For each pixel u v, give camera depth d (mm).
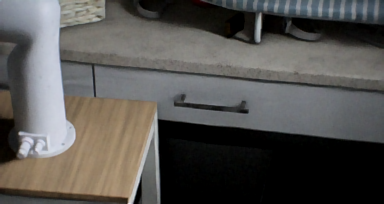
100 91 2088
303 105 2006
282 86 1991
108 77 2064
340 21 2125
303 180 2713
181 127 2797
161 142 2704
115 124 1880
